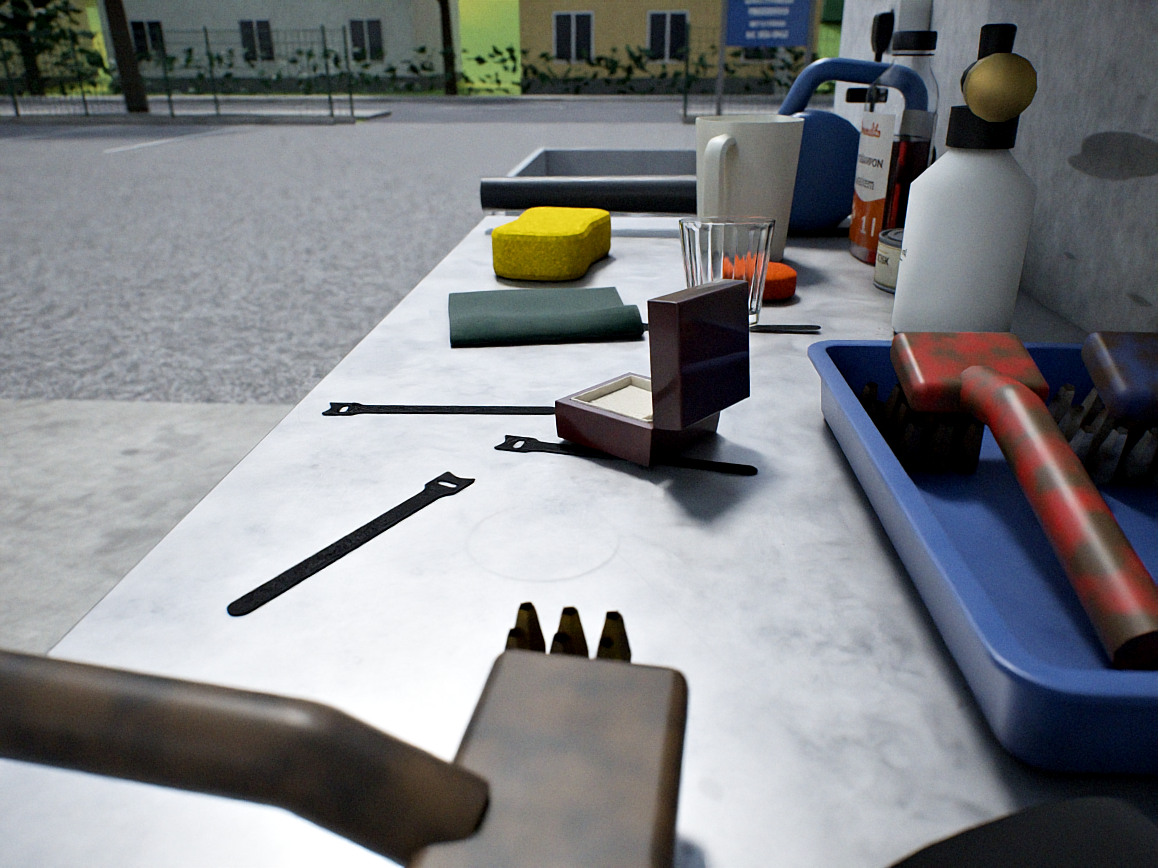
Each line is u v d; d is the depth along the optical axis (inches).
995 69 21.95
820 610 14.39
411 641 13.67
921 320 27.02
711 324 18.57
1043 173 32.73
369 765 7.98
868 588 14.98
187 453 105.73
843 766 11.23
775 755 11.41
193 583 15.20
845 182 42.76
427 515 17.43
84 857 10.00
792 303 32.21
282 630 13.95
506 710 9.46
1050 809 9.27
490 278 36.04
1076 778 11.03
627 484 18.65
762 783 10.97
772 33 564.62
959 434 18.86
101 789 10.93
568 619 12.42
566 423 20.34
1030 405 15.89
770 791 10.85
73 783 11.02
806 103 42.82
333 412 22.35
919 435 18.18
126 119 629.73
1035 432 15.32
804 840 10.17
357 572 15.51
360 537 16.54
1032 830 8.99
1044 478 14.60
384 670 13.03
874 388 19.30
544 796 8.36
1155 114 25.62
